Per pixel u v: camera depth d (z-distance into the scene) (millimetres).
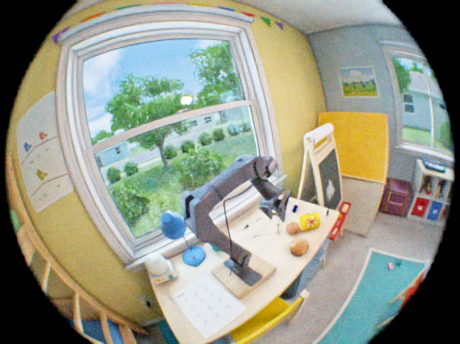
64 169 379
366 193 977
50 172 320
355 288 601
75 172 417
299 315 635
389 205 1039
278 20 1026
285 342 431
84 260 423
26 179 183
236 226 904
